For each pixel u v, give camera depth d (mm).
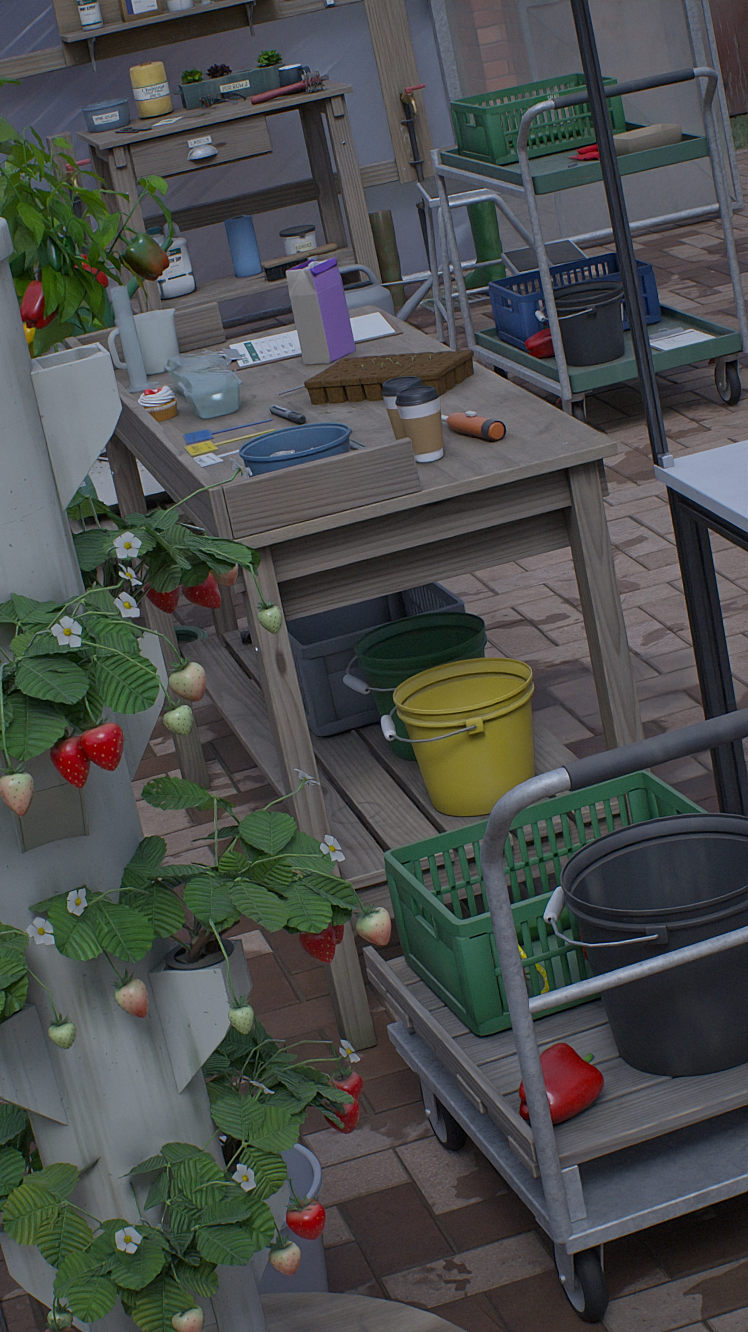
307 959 4489
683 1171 3252
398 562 4006
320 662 4598
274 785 4502
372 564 3997
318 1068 4109
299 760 3979
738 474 3797
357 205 8934
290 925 2236
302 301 4790
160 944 2324
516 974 3048
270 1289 3231
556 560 6291
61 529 2206
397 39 9301
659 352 7108
